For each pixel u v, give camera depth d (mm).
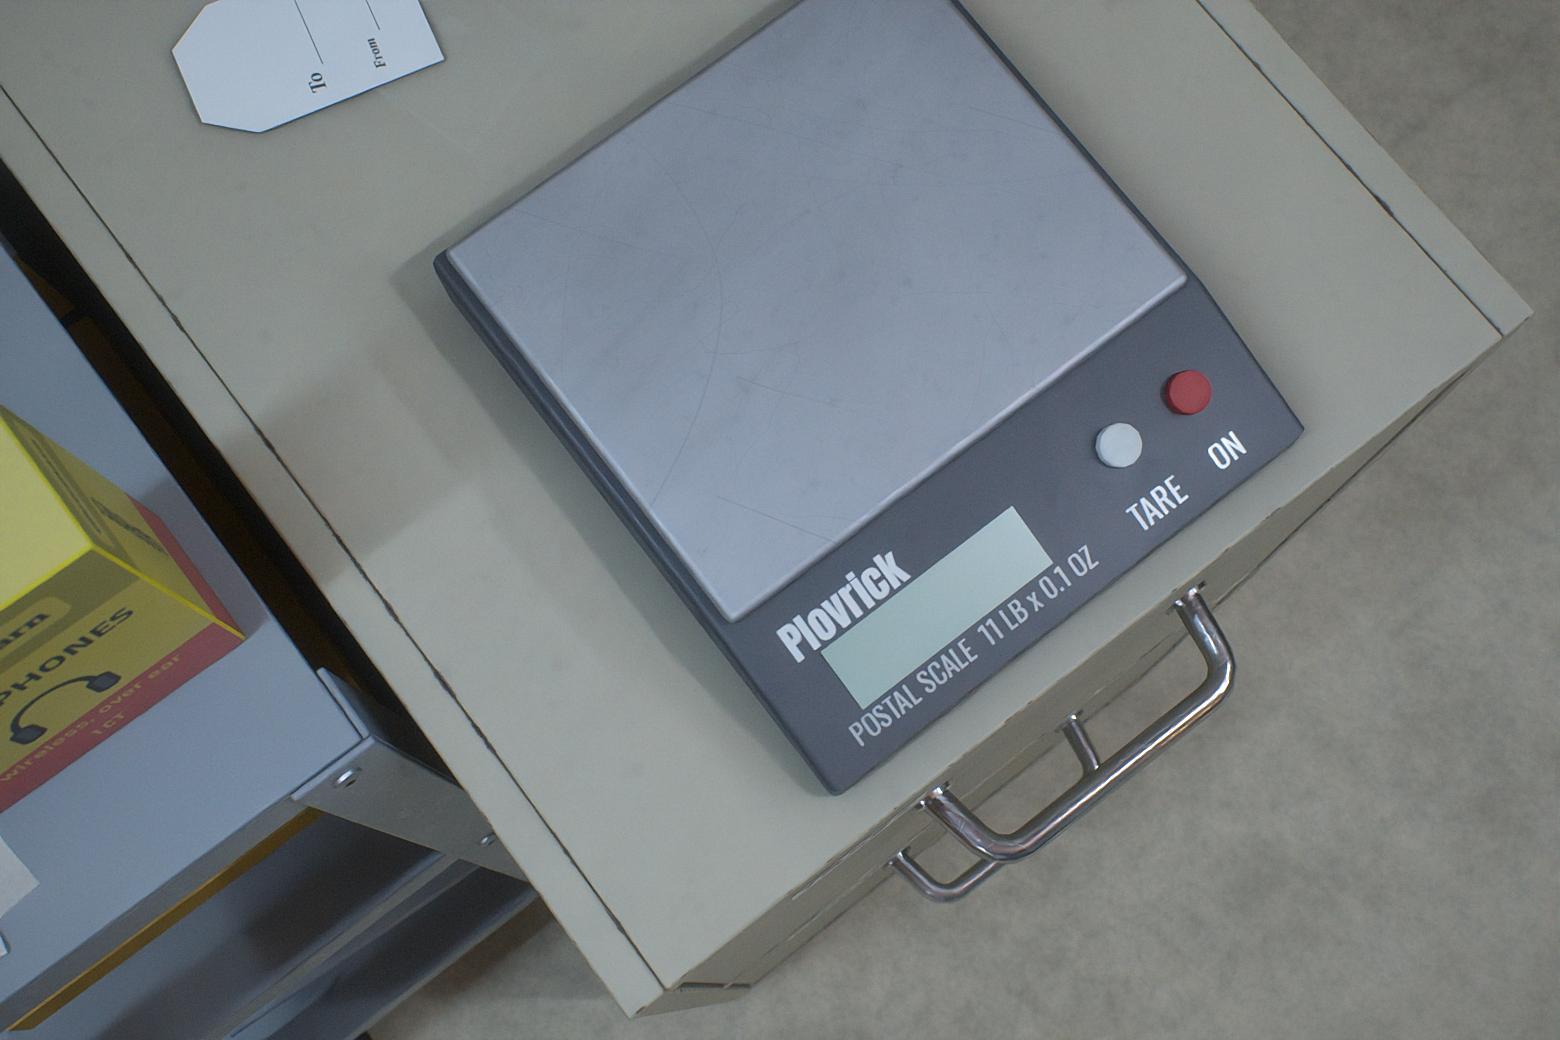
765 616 575
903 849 1011
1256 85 649
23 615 477
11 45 654
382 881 832
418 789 680
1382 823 1320
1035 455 590
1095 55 652
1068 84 650
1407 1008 1290
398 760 626
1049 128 606
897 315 591
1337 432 619
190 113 648
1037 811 1323
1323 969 1296
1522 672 1345
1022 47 653
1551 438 1386
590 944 581
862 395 584
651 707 598
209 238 637
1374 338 627
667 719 597
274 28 653
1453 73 1456
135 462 608
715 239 597
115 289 633
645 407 584
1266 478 615
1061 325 590
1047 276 594
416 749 675
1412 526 1371
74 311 896
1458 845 1316
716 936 581
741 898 584
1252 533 621
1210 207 638
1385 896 1308
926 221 598
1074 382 593
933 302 592
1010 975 1296
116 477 607
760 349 588
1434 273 632
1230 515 613
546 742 596
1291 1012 1290
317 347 628
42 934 573
